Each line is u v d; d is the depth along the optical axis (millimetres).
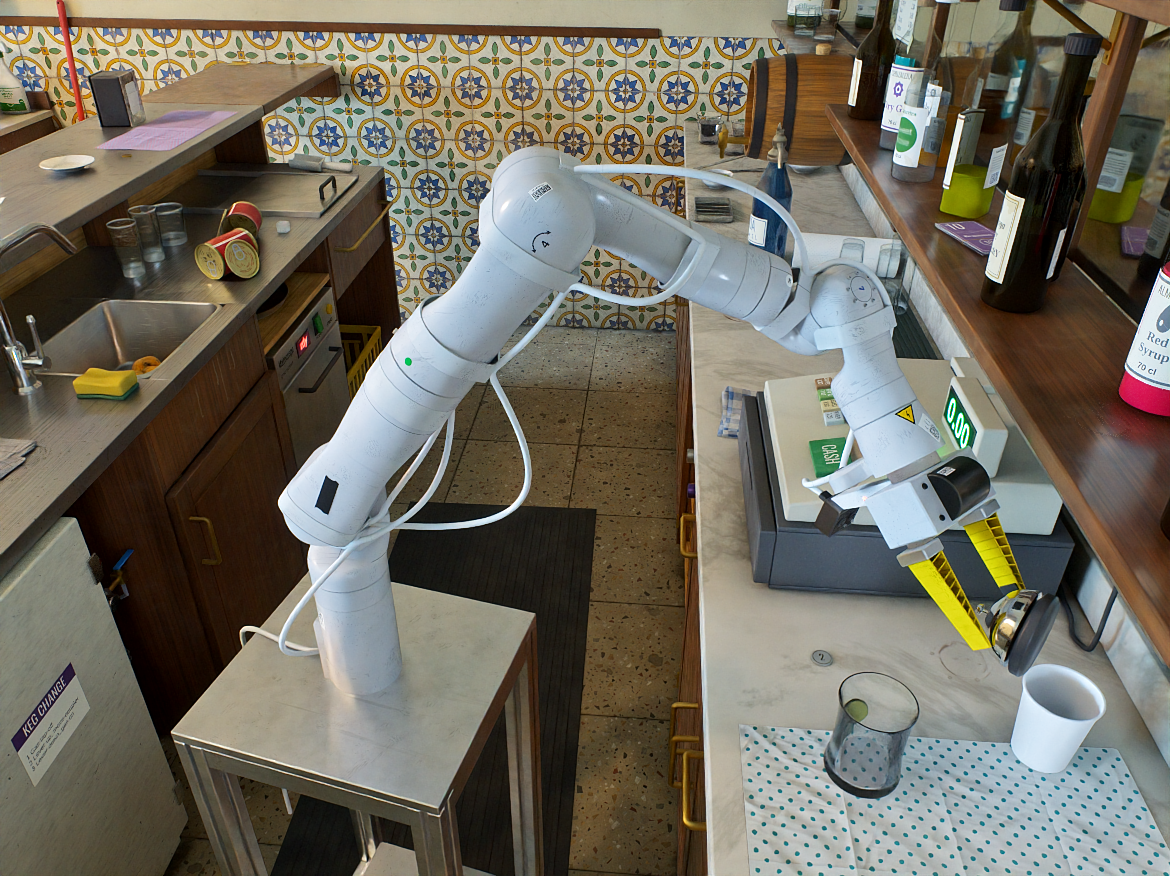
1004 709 1042
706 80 3410
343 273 2645
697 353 1806
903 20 2266
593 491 2949
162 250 2271
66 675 1392
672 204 3675
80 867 1454
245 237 2134
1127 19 1140
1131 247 1128
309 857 1848
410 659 1192
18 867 1305
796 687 1069
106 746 1509
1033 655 855
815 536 1157
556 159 785
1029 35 1478
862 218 2516
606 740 2106
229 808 1170
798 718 1029
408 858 1576
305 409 2380
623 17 3317
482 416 3349
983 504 907
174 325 2030
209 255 2086
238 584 2021
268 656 1195
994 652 850
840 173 2890
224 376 1947
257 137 2893
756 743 999
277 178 2764
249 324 2055
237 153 2926
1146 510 766
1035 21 1457
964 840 900
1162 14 692
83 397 1634
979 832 908
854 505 957
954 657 1111
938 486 849
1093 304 1132
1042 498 1112
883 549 1159
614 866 1840
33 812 1332
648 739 2109
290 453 2274
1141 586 685
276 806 1952
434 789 1024
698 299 859
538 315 3992
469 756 1089
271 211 2493
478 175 3678
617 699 2210
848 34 2949
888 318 889
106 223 2258
